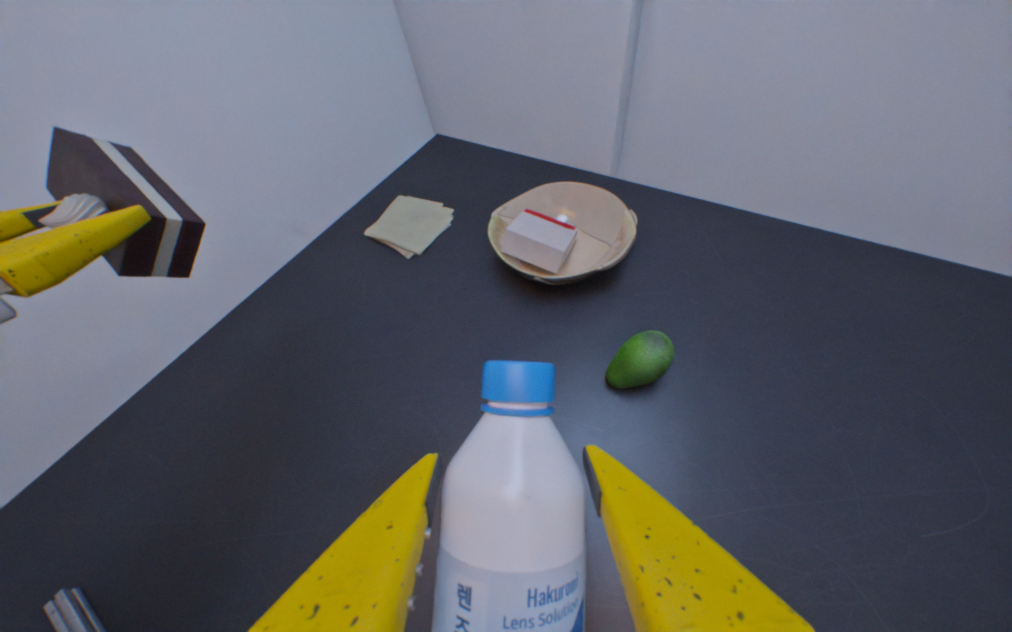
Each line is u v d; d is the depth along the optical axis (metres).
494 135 0.979
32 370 0.593
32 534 0.466
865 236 0.721
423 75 0.957
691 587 0.087
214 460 0.494
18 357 0.574
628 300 0.564
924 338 0.479
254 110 0.700
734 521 0.390
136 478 0.492
